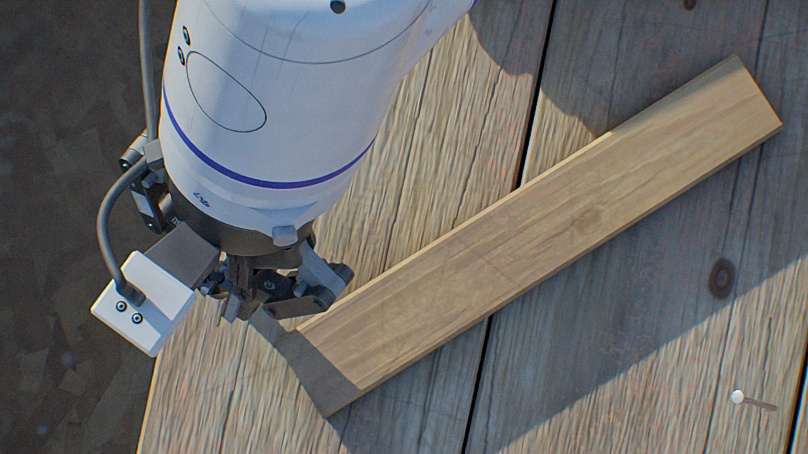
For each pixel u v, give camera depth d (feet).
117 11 6.724
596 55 3.912
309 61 2.708
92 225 6.660
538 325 3.866
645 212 3.827
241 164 2.986
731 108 3.842
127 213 6.663
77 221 6.661
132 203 6.666
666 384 3.855
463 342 3.864
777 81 3.907
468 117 3.902
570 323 3.866
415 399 3.855
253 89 2.798
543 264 3.817
